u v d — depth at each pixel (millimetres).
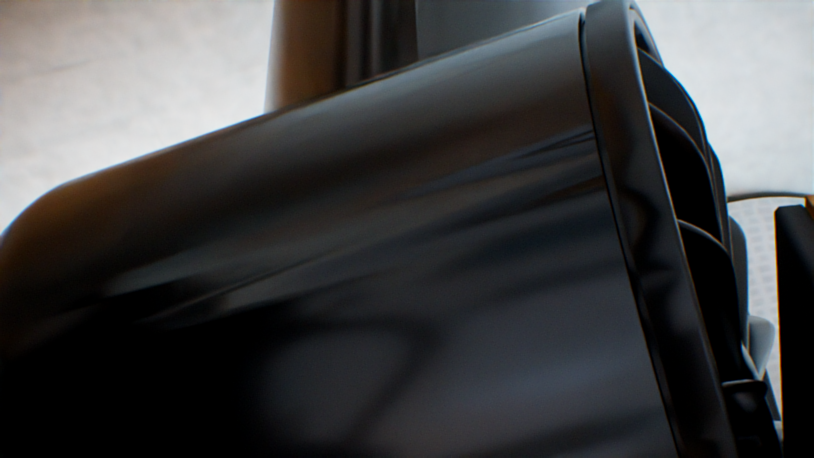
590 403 98
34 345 109
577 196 102
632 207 101
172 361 105
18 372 108
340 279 104
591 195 102
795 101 237
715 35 232
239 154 115
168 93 235
